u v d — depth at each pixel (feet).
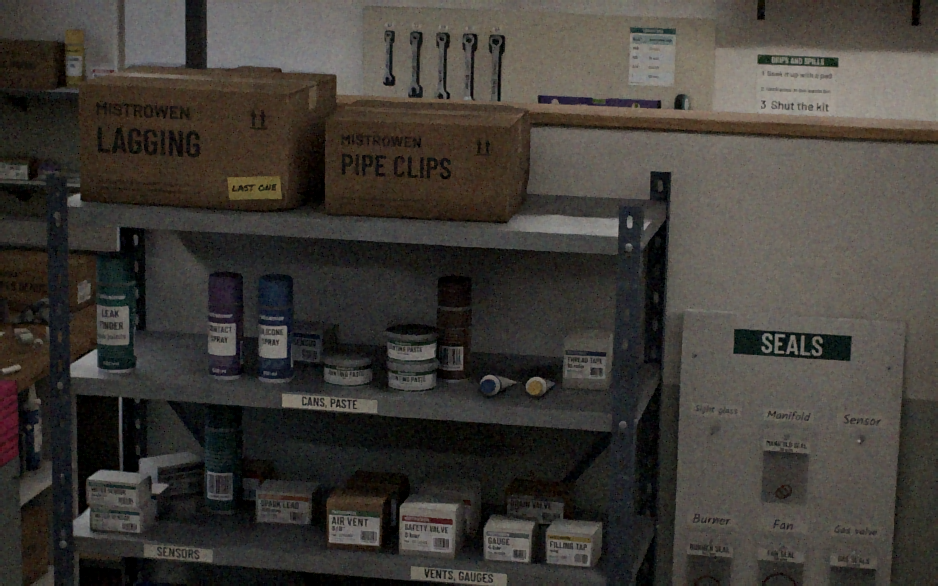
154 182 12.804
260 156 12.637
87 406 27.384
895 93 24.811
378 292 13.884
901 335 13.220
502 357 13.620
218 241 14.015
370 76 25.793
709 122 13.256
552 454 13.881
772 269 13.393
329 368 12.832
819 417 13.411
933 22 24.582
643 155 13.402
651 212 12.943
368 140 12.533
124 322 13.010
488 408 12.534
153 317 14.198
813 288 13.369
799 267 13.360
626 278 13.572
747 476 13.567
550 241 12.276
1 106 26.819
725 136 13.288
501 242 12.329
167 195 12.802
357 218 12.570
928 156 13.088
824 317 13.313
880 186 13.175
